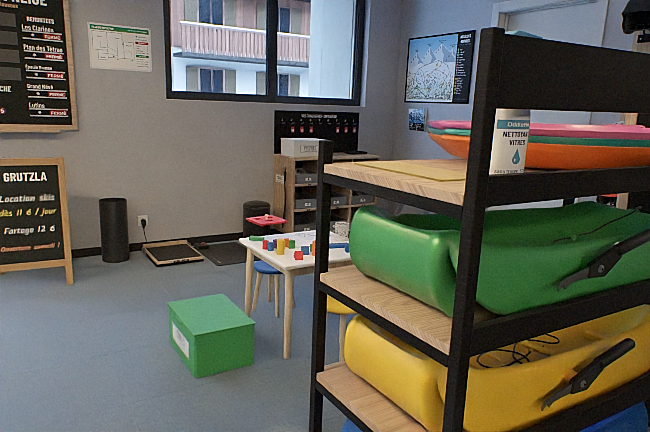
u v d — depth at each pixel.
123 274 3.783
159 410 2.158
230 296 3.432
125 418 2.098
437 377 0.956
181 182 4.454
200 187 4.551
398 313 0.973
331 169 1.109
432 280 0.911
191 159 4.458
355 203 4.985
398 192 0.924
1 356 2.558
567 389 1.069
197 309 2.643
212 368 2.440
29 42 3.676
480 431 0.985
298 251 2.602
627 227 1.398
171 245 4.387
